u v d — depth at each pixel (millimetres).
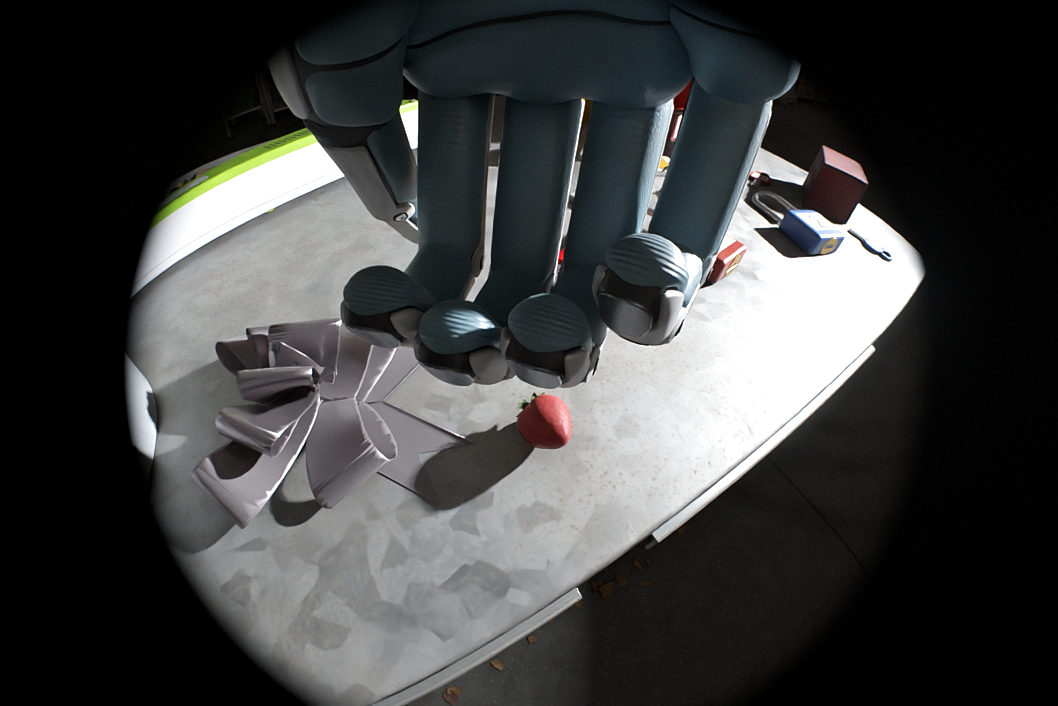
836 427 1092
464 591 124
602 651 718
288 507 138
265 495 127
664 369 192
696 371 192
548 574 129
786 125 3530
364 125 58
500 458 157
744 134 54
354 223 274
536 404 148
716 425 171
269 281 227
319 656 106
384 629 114
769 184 358
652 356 198
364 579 124
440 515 141
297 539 131
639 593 795
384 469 151
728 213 62
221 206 244
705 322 217
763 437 168
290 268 236
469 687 666
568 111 71
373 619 116
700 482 153
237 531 130
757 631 734
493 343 59
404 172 80
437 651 111
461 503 144
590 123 69
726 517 910
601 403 177
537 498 147
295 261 242
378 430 159
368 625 115
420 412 170
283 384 128
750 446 165
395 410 170
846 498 937
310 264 239
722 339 208
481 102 72
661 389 184
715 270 231
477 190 82
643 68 50
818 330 218
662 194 66
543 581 127
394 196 85
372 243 256
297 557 127
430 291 75
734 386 187
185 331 197
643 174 69
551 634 738
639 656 712
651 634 740
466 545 134
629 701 654
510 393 179
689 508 240
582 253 77
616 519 142
